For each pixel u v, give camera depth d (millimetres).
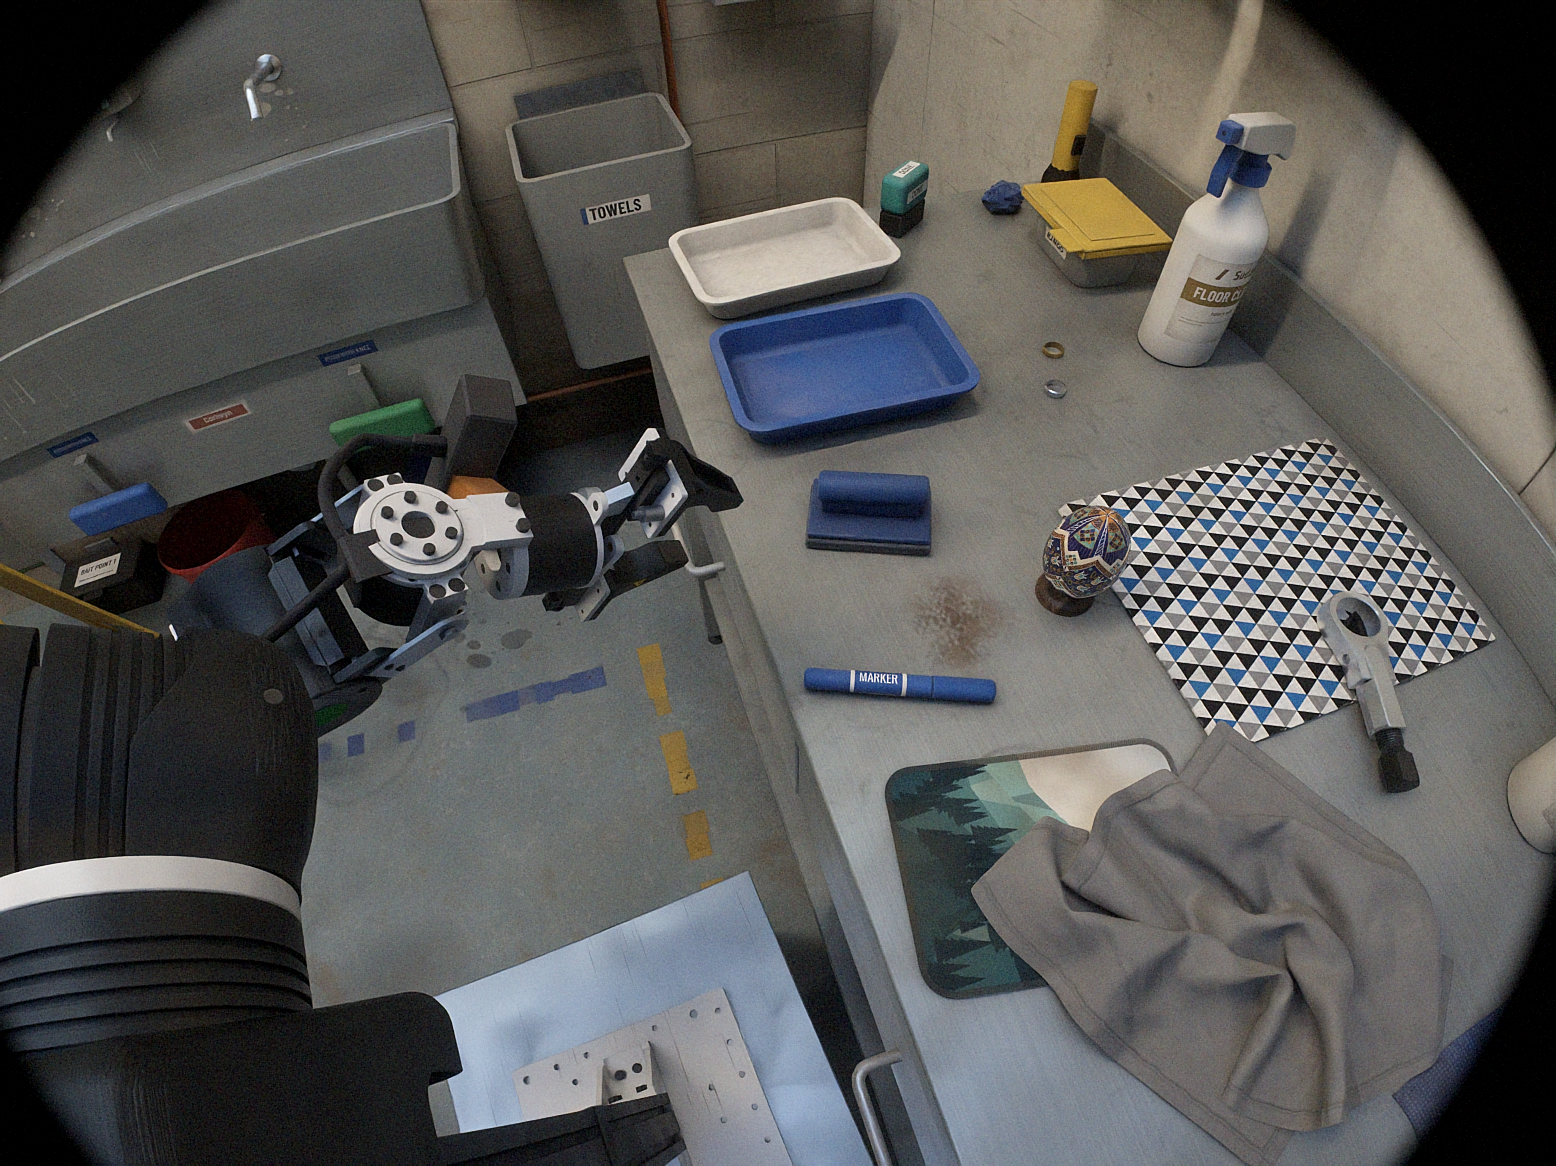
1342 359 620
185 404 1168
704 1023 780
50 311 1159
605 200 1182
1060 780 492
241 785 196
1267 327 694
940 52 1107
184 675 197
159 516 1728
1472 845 444
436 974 1269
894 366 725
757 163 1469
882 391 706
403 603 349
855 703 536
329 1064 167
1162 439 658
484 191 1360
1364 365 599
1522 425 473
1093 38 787
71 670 180
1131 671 536
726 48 1261
